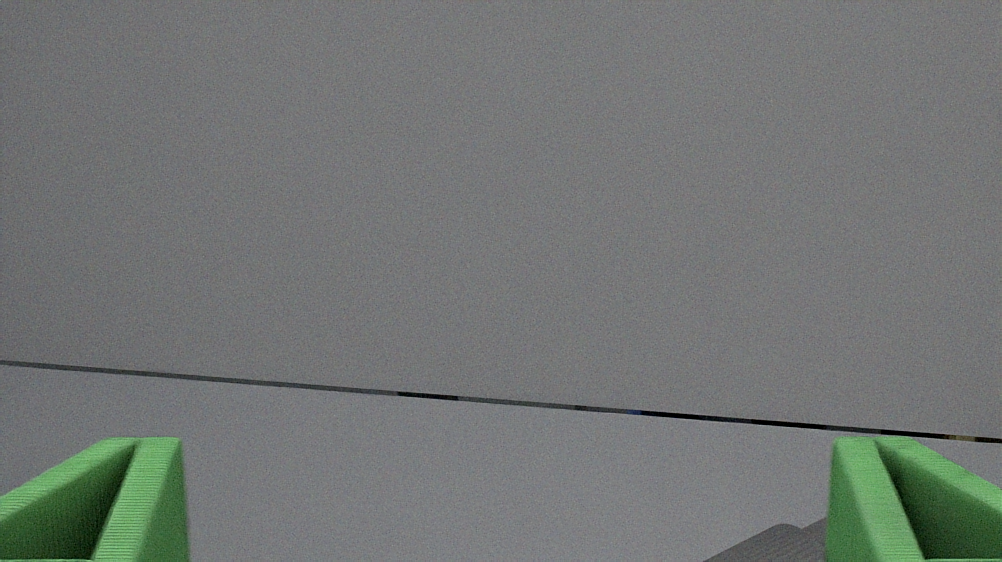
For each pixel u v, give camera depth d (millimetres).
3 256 791
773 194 715
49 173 759
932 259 723
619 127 705
